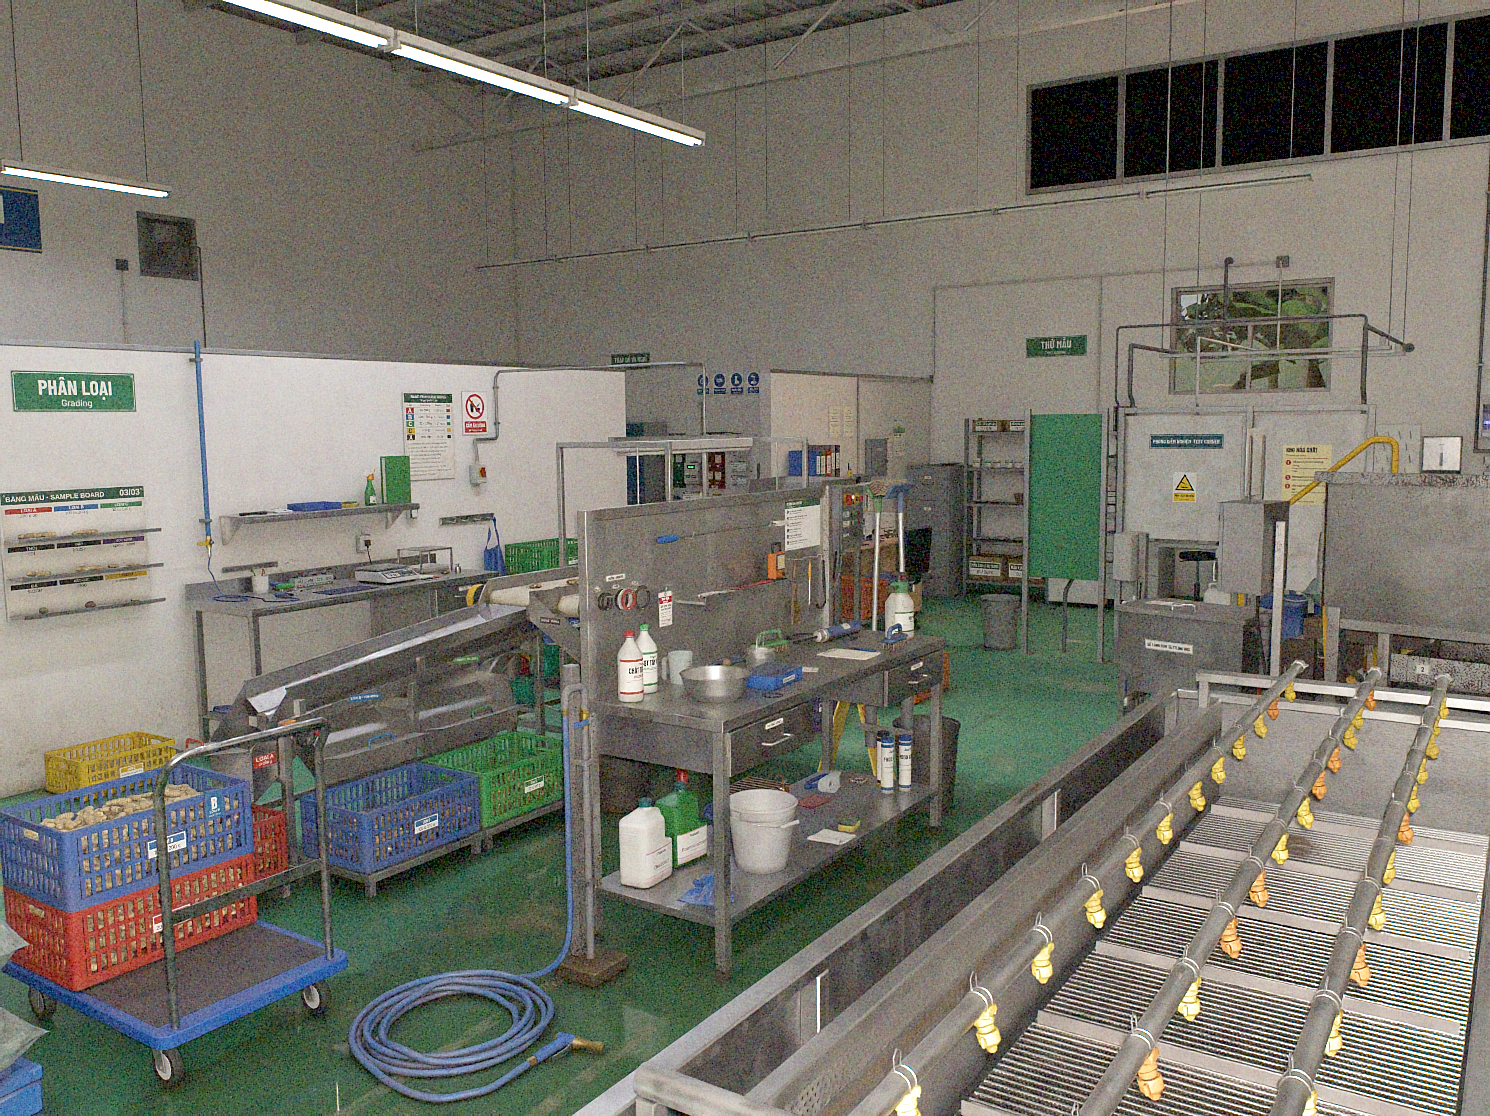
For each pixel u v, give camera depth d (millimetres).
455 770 5098
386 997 3706
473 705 5681
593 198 14966
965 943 2355
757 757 3924
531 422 8787
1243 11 10673
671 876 4226
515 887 4662
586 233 15084
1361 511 4967
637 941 4163
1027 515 9024
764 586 4747
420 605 7386
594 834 4115
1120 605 6316
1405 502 4842
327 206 13323
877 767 5241
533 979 3885
